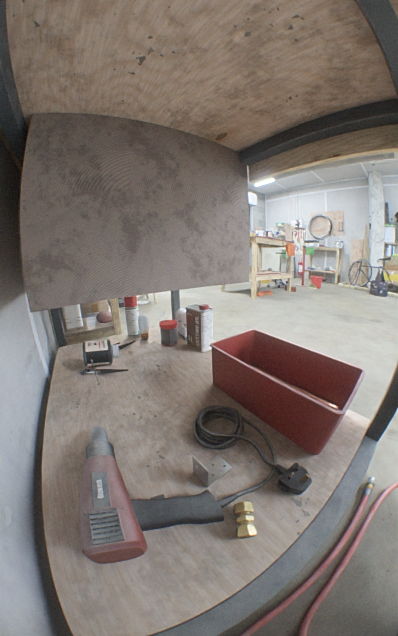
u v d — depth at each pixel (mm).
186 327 785
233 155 471
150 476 260
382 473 263
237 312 1820
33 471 234
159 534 161
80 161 280
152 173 369
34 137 209
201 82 208
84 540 101
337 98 180
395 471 248
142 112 284
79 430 342
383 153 230
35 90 132
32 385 413
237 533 151
